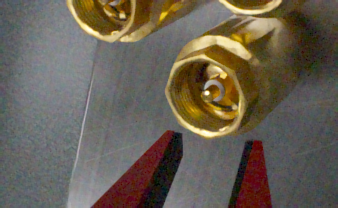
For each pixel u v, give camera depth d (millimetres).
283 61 283
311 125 328
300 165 340
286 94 296
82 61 1612
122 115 392
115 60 379
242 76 263
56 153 1791
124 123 394
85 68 1616
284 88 286
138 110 384
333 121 320
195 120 285
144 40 362
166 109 372
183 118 282
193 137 370
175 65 273
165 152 148
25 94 1767
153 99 375
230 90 281
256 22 290
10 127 1852
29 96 1761
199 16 338
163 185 141
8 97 1808
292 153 340
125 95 385
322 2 301
